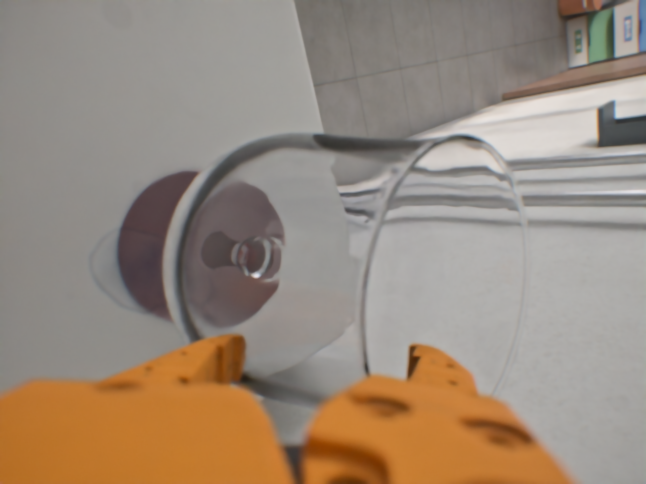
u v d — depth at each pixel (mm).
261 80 236
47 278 173
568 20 3125
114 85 186
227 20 220
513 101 2403
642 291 376
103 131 184
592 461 235
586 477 227
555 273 441
